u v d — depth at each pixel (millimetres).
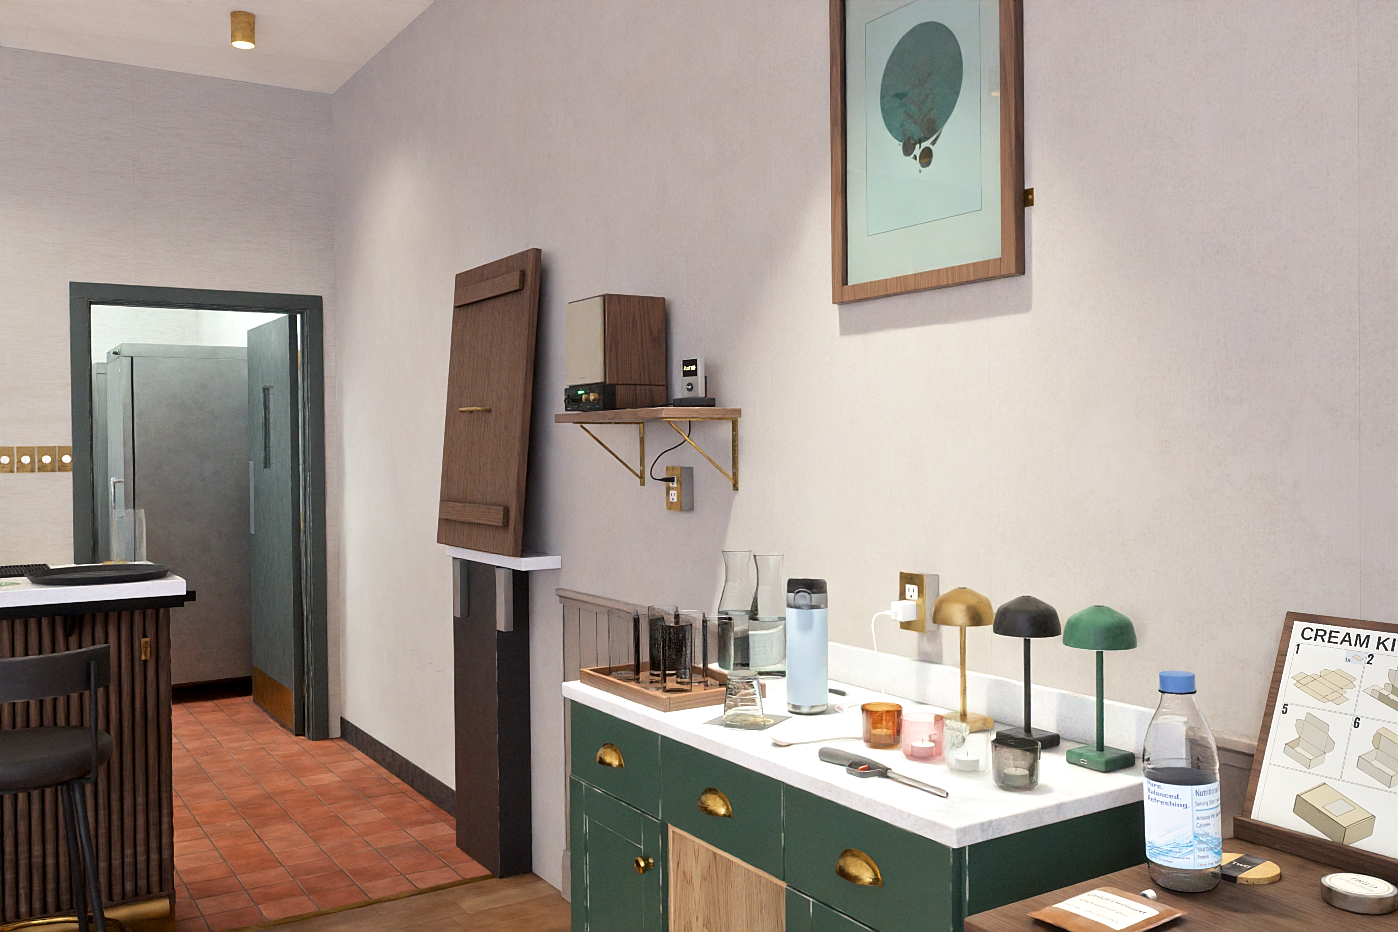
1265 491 1767
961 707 2150
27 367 5167
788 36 2733
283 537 6025
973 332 2260
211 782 5109
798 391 2722
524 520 4009
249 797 4884
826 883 1852
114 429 6836
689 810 2189
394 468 5144
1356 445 1653
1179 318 1885
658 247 3239
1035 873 1693
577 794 2576
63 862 3250
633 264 3356
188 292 5496
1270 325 1757
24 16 4768
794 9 2713
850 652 2544
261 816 4628
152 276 5430
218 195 5579
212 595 6760
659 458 3251
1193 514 1869
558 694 3808
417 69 4823
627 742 2384
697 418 2866
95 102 5303
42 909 3226
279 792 4948
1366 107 1634
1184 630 1886
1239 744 1780
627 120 3372
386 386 5218
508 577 3792
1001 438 2204
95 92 5303
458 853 4182
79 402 5260
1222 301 1822
